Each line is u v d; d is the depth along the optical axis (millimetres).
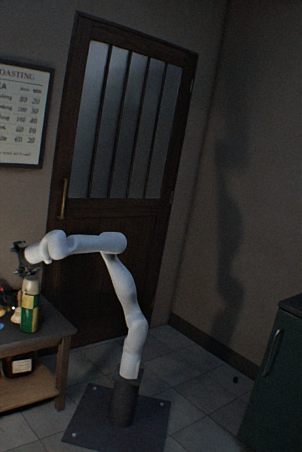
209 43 2473
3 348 1551
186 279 2905
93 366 2358
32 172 1945
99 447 1696
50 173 2016
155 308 2917
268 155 2330
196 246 2816
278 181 2288
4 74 1670
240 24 2408
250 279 2474
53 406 1932
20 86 1741
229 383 2407
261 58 2313
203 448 1810
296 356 1591
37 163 1928
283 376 1640
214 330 2717
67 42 1840
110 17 1947
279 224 2298
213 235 2692
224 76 2543
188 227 2867
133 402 1831
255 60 2348
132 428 1864
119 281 1646
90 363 2383
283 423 1637
